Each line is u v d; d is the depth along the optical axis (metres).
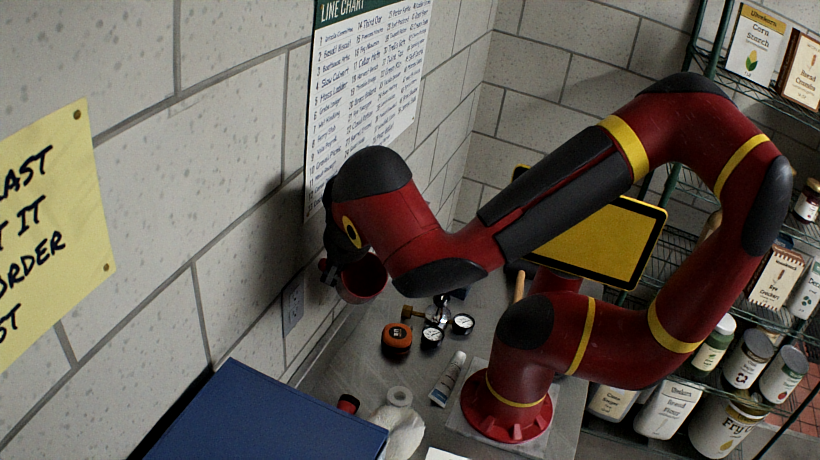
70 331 0.419
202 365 0.683
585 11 1.628
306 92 0.728
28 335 0.360
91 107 0.373
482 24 1.618
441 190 1.834
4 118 0.288
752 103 1.534
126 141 0.429
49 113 0.330
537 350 0.832
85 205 0.397
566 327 0.804
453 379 1.153
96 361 0.465
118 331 0.491
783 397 1.604
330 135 0.844
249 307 0.773
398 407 1.090
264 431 0.604
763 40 1.182
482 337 1.301
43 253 0.361
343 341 1.211
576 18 1.653
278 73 0.641
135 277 0.499
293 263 0.878
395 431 0.968
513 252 0.610
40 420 0.392
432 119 1.421
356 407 1.043
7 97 0.284
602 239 0.815
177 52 0.452
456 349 1.257
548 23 1.700
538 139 1.936
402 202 0.628
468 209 2.201
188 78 0.483
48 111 0.329
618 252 0.817
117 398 0.511
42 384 0.390
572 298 0.839
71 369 0.428
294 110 0.714
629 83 1.696
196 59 0.483
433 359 1.221
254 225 0.714
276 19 0.590
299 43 0.661
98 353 0.466
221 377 0.658
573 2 1.628
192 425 0.588
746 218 0.525
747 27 1.190
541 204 0.594
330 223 0.744
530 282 1.504
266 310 0.832
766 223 0.514
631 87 1.700
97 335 0.459
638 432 1.988
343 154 0.921
